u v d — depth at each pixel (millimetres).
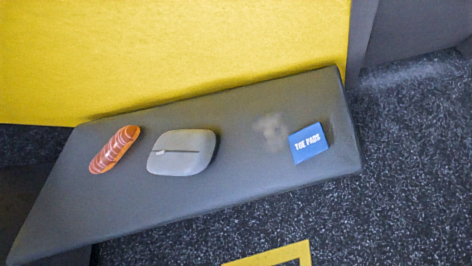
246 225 791
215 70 543
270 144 520
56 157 994
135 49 387
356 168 480
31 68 366
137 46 380
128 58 407
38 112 521
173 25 353
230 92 616
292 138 472
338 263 712
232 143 527
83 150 546
